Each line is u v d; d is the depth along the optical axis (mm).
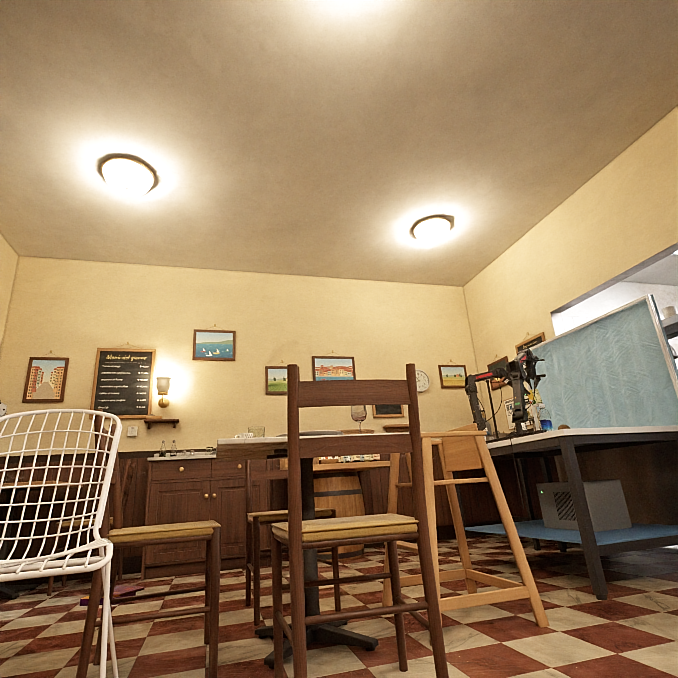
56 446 3766
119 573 3375
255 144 3061
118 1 2135
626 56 2599
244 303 4661
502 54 2534
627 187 3330
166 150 3060
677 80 2784
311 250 4455
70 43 2312
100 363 4068
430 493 1769
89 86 2556
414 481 1177
